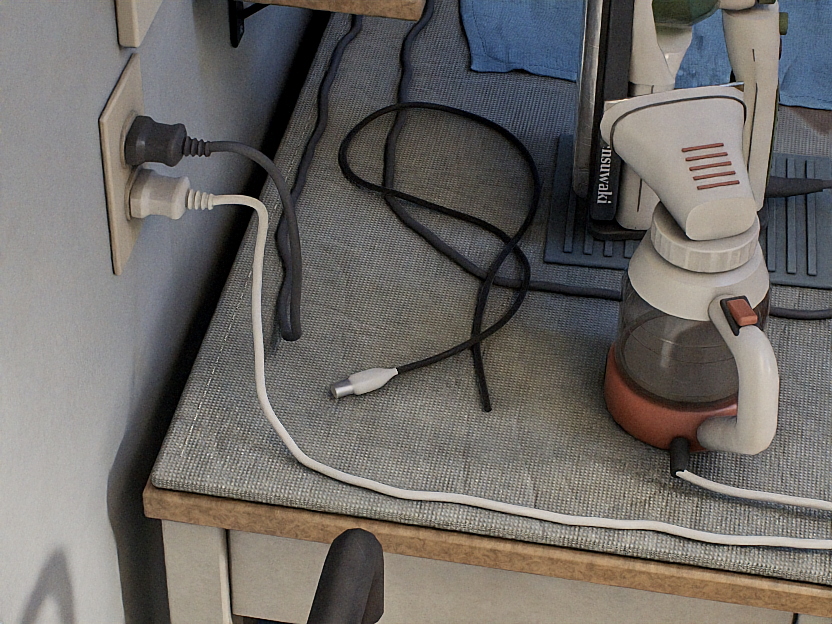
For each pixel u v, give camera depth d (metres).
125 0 1.186
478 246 1.468
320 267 1.448
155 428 1.417
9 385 1.094
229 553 1.348
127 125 1.224
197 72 1.403
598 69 1.371
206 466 1.301
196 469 1.299
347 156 1.545
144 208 1.251
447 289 1.433
